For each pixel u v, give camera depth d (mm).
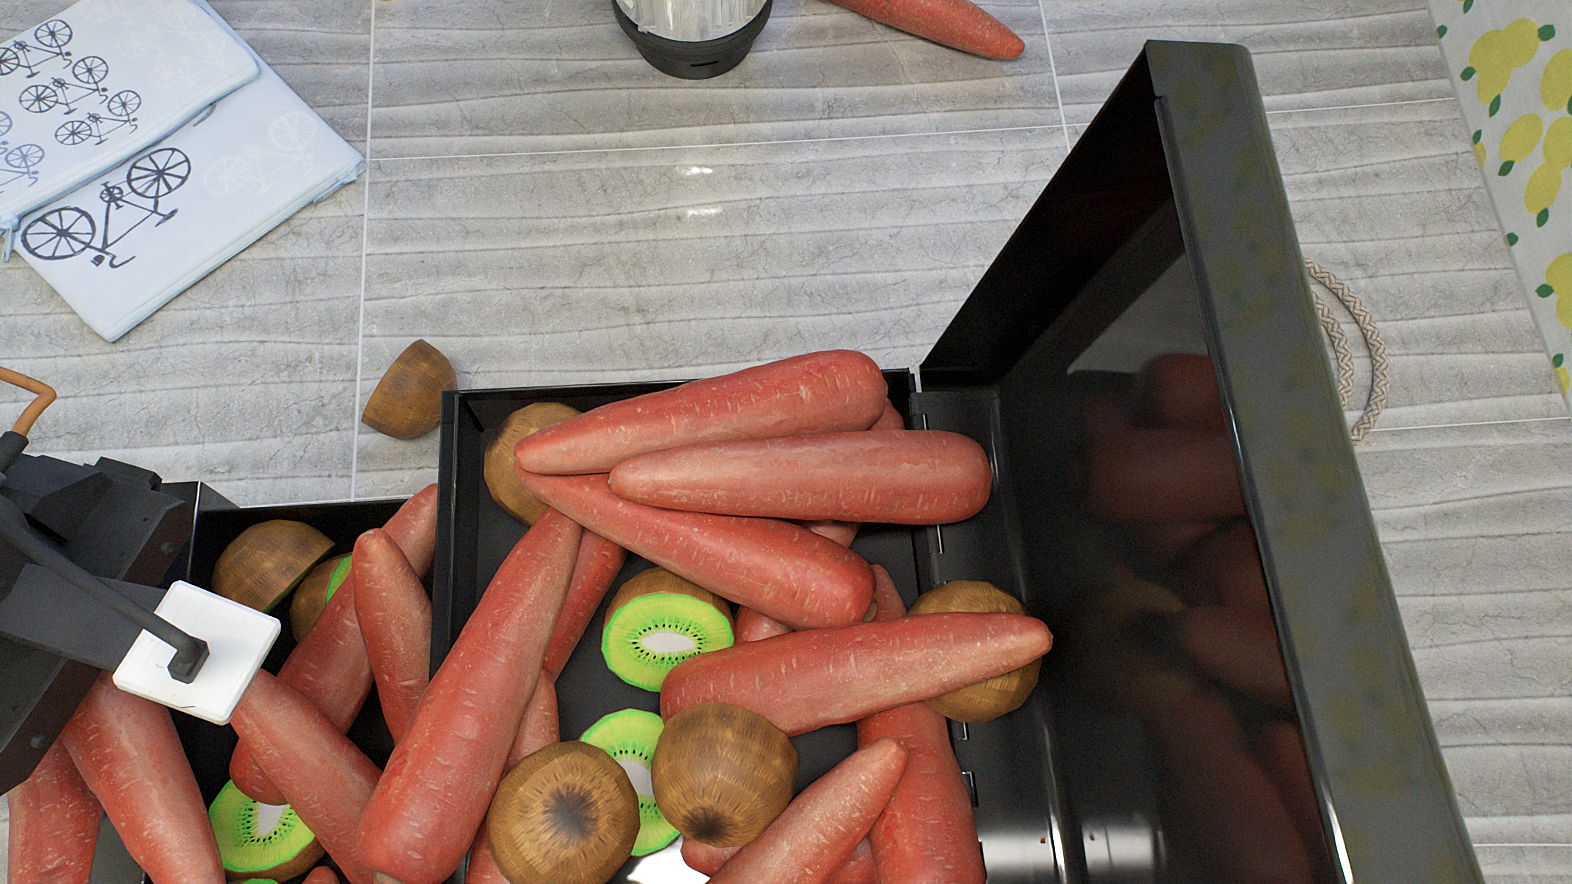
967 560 465
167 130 675
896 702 401
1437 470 638
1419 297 676
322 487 613
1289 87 727
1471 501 632
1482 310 674
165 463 615
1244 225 285
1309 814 293
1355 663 247
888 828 400
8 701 399
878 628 406
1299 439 265
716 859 431
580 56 719
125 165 673
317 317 649
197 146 676
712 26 657
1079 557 418
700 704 412
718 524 431
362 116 697
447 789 385
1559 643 606
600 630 487
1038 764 441
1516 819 574
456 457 465
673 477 411
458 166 687
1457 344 666
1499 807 576
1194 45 304
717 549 427
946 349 477
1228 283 278
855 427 456
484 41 720
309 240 666
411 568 456
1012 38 706
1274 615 249
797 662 410
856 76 721
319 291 654
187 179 668
